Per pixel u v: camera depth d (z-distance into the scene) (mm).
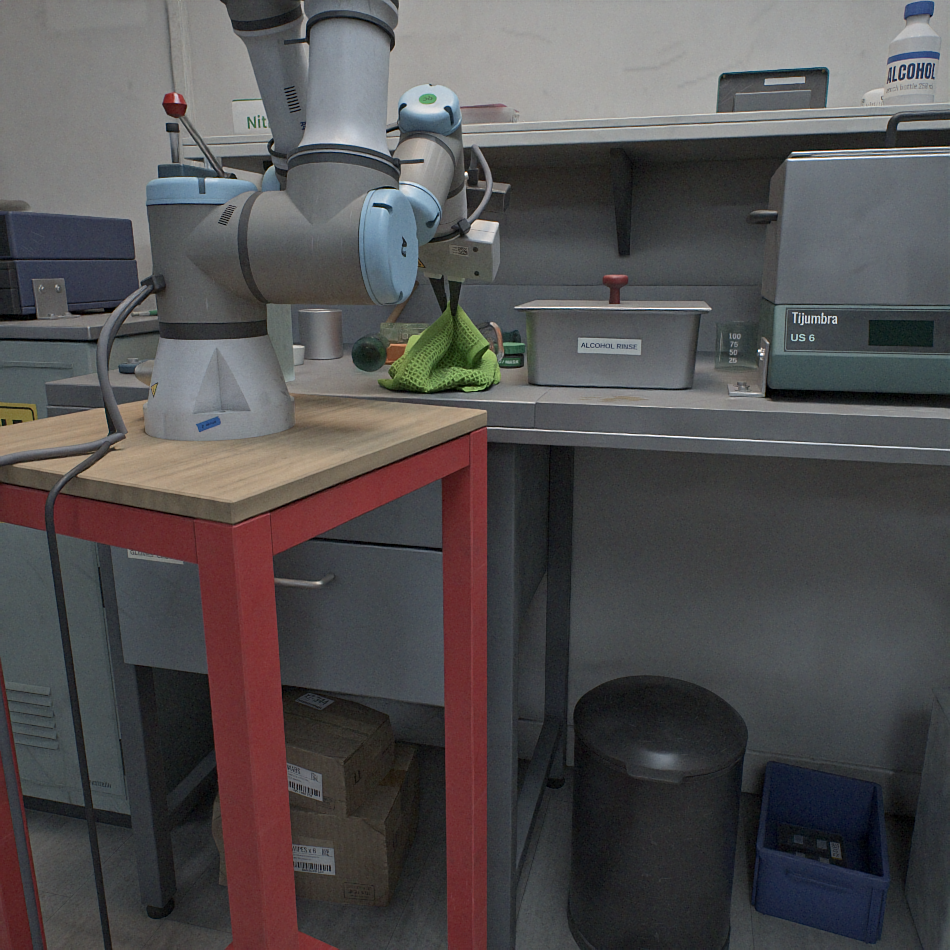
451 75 1445
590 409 901
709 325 1404
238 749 554
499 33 1409
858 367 878
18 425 740
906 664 1492
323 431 709
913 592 1459
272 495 538
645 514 1548
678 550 1549
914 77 1058
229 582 522
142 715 1223
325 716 1377
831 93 1306
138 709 1217
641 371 994
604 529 1576
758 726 1593
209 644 544
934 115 906
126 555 1120
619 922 1180
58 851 1465
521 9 1391
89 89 1626
